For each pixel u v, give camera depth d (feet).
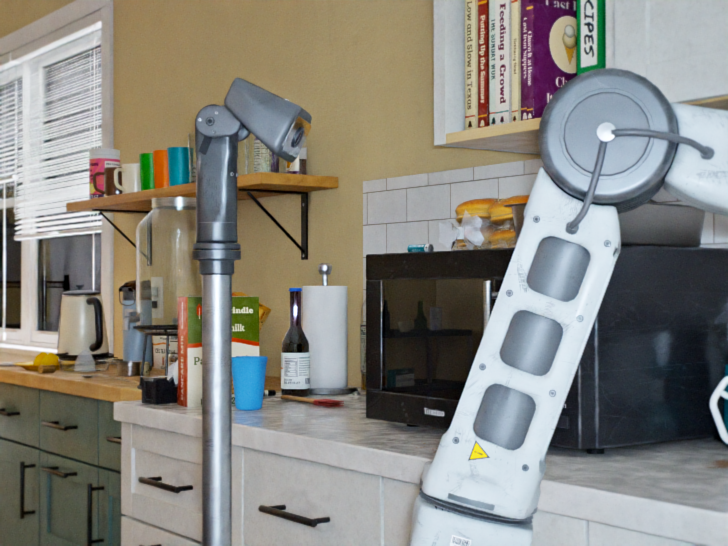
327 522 5.981
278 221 10.293
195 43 11.552
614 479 4.701
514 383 3.205
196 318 7.599
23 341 15.830
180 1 11.813
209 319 4.143
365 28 9.260
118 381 9.770
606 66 5.856
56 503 10.513
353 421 6.768
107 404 9.576
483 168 8.091
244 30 10.784
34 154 15.225
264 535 6.507
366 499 5.737
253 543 6.602
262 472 6.528
